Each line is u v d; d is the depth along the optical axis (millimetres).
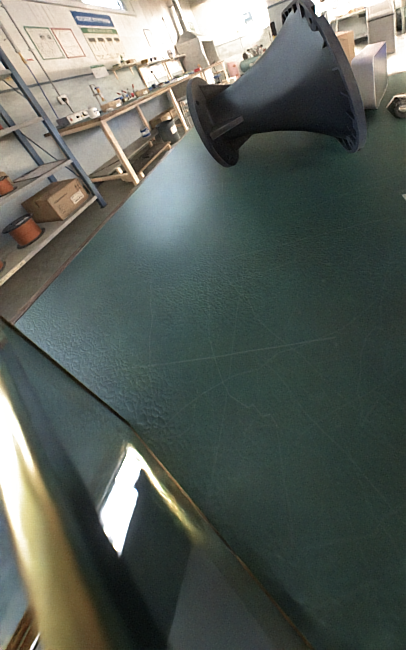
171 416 83
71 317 137
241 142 249
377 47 271
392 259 108
